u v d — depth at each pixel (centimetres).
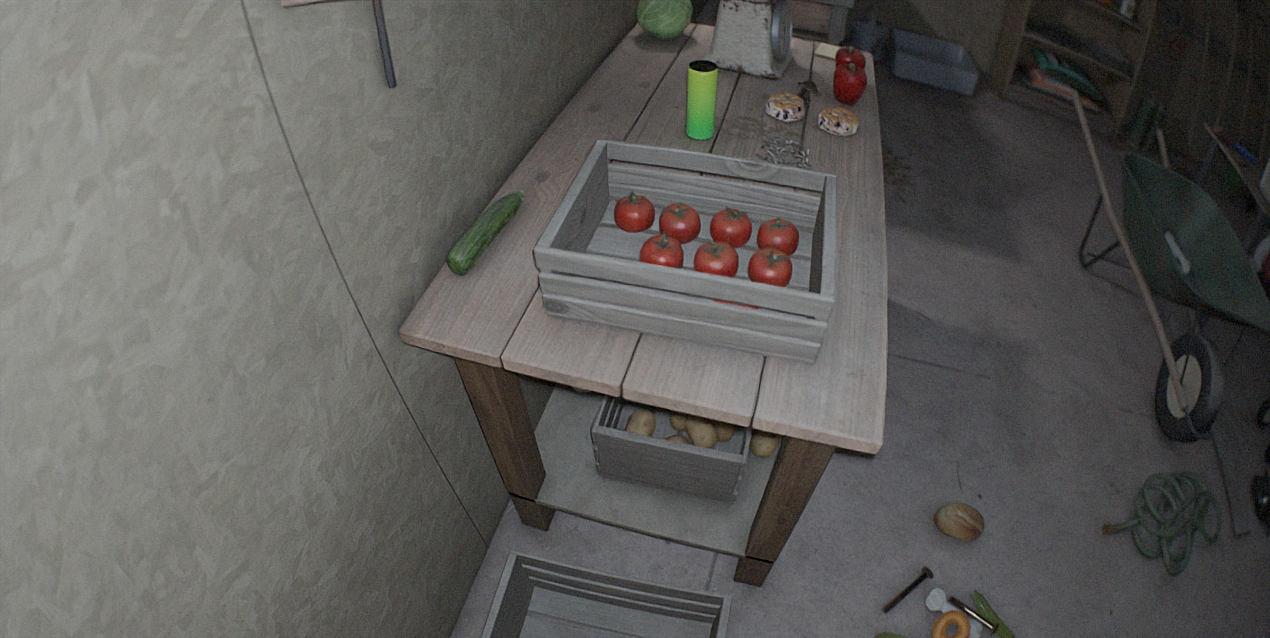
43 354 30.9
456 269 91.3
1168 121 282.7
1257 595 98.5
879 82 307.9
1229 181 278.6
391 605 98.2
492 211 96.4
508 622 117.2
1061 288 198.4
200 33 39.8
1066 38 272.6
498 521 145.8
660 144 116.1
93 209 34.1
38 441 30.5
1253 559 108.9
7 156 23.0
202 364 51.1
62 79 26.4
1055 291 197.3
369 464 86.2
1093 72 290.8
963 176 246.2
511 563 116.4
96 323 36.8
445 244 96.2
